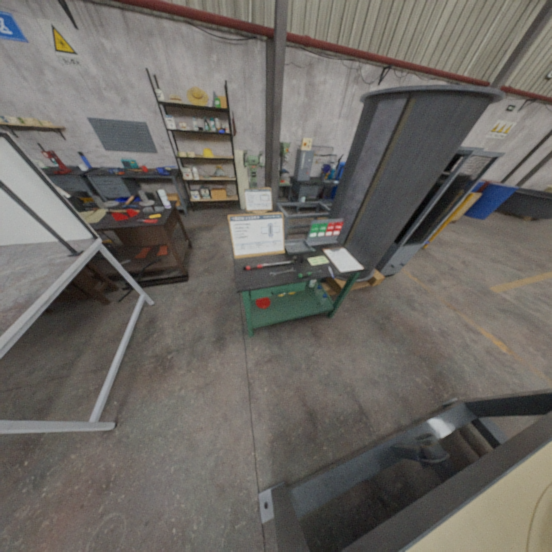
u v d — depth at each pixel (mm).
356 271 1207
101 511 830
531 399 844
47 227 882
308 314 1598
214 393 1225
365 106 1126
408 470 997
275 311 1587
